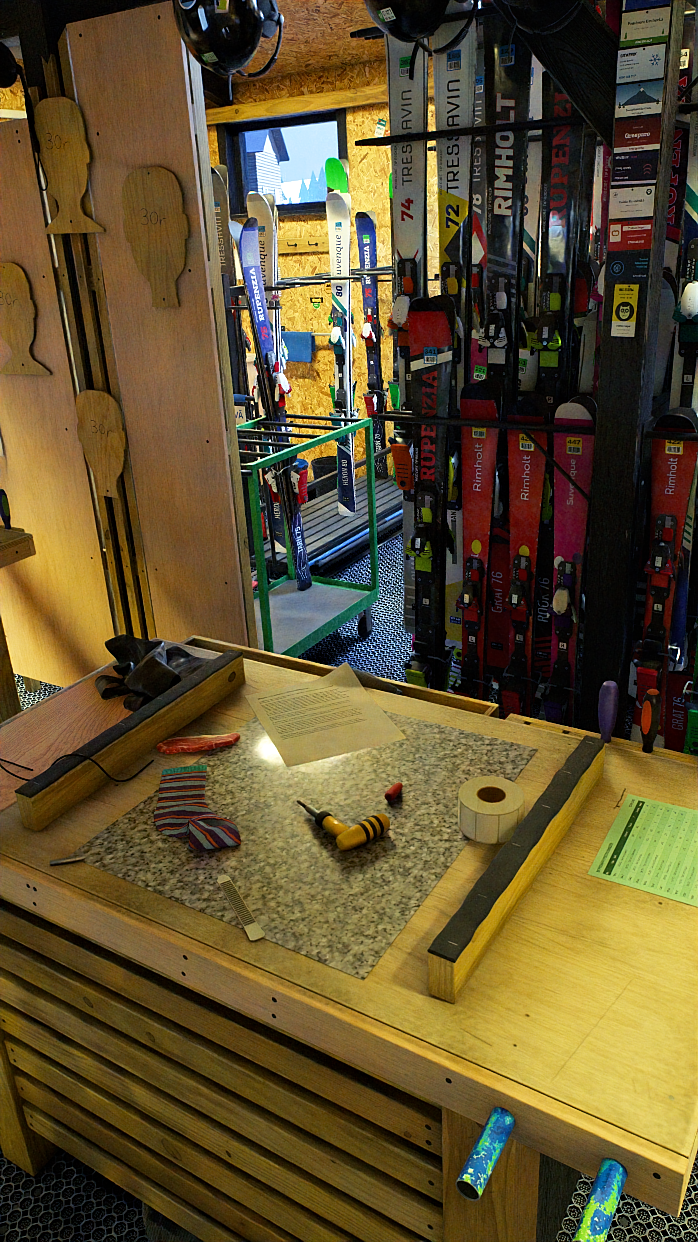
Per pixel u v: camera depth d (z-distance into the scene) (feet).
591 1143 2.922
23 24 8.021
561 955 3.599
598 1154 2.924
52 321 9.154
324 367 18.830
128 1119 4.879
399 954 3.649
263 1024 3.975
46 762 5.114
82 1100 5.092
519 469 7.431
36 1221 5.570
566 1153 3.001
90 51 7.752
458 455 8.322
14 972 4.943
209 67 7.044
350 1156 3.984
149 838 4.431
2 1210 5.624
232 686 5.788
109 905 4.006
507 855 3.841
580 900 3.880
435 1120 3.510
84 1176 5.782
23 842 4.460
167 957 3.840
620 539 6.984
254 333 11.847
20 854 4.374
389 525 16.667
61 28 7.985
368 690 5.724
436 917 3.831
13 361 9.610
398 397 16.939
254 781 4.841
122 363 8.872
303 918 3.862
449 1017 3.348
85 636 10.769
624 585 7.104
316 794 4.700
